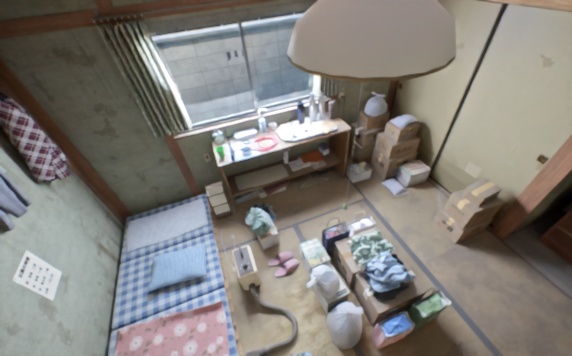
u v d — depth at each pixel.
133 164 2.488
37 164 1.705
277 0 2.043
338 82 2.697
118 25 1.711
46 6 1.601
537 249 2.310
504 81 2.011
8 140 1.638
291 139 2.509
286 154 3.012
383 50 0.516
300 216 2.770
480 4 1.979
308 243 2.212
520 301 1.998
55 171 1.825
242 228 2.701
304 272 2.292
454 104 2.450
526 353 1.752
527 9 1.744
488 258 2.277
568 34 1.595
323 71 0.573
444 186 2.914
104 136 2.223
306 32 0.587
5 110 1.521
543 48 1.728
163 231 2.611
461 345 1.810
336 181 3.140
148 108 2.114
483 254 2.308
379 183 3.066
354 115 3.161
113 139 2.268
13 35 1.619
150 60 1.895
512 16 1.834
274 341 1.904
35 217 1.652
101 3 1.677
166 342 1.856
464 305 2.003
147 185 2.697
